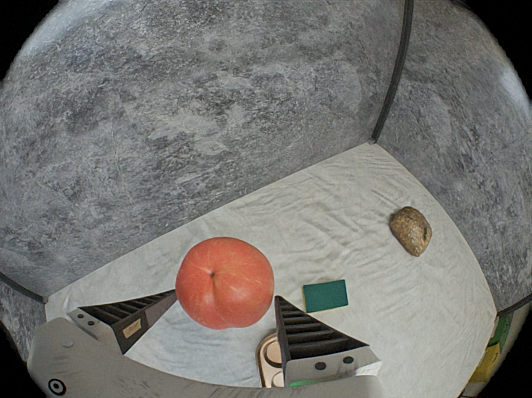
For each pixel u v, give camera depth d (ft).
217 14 0.565
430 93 1.233
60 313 0.937
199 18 0.545
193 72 0.799
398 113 1.866
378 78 1.501
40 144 0.414
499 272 0.651
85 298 1.174
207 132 1.168
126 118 0.767
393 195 1.886
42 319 0.666
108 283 1.331
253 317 0.368
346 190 1.944
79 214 0.921
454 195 1.476
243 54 0.845
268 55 0.915
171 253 1.567
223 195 1.755
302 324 0.266
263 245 1.607
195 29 0.592
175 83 0.794
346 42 0.999
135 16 0.349
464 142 1.076
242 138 1.368
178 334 1.133
